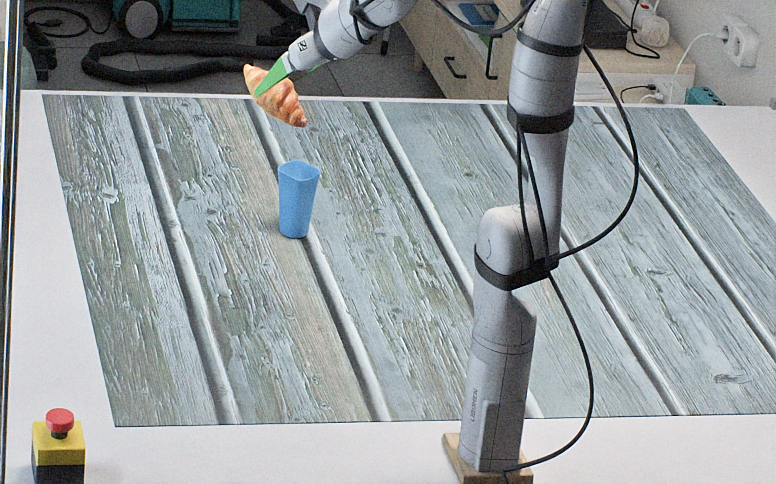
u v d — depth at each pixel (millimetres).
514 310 3067
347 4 3176
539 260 3047
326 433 3214
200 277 3572
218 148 4007
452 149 4141
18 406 3166
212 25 6721
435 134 4191
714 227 3998
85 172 3848
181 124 4076
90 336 3365
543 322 3595
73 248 3604
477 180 4036
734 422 3401
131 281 3529
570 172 4122
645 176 4152
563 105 2971
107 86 6358
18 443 3083
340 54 3231
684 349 3580
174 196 3814
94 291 3485
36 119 4015
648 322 3644
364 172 4001
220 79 6511
